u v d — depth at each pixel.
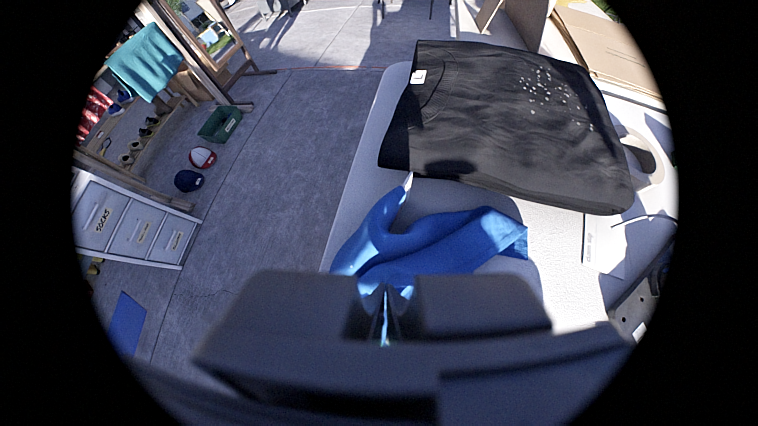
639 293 0.150
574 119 0.191
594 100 0.202
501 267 0.198
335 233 0.233
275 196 1.125
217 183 1.219
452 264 0.181
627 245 0.184
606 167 0.165
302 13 2.384
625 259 0.178
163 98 1.909
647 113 0.266
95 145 0.965
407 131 0.212
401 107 0.233
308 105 1.437
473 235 0.200
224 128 1.325
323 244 0.978
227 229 1.066
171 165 1.364
